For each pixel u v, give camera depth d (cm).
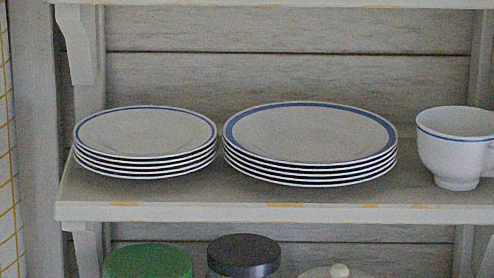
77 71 117.8
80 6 107.2
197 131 116.7
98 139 114.8
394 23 125.5
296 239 134.6
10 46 121.1
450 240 135.0
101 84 122.8
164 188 112.3
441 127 116.6
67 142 129.8
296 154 113.9
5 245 120.4
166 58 126.5
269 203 109.6
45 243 129.3
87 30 113.0
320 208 109.6
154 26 125.2
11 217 120.8
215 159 119.1
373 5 104.6
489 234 122.1
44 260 130.1
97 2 104.1
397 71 127.4
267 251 121.2
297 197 110.9
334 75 127.5
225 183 113.6
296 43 126.1
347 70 127.3
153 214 109.5
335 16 125.1
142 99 128.1
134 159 111.1
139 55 126.3
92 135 115.3
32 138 124.8
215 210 109.5
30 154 125.5
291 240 134.7
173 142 116.4
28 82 122.5
